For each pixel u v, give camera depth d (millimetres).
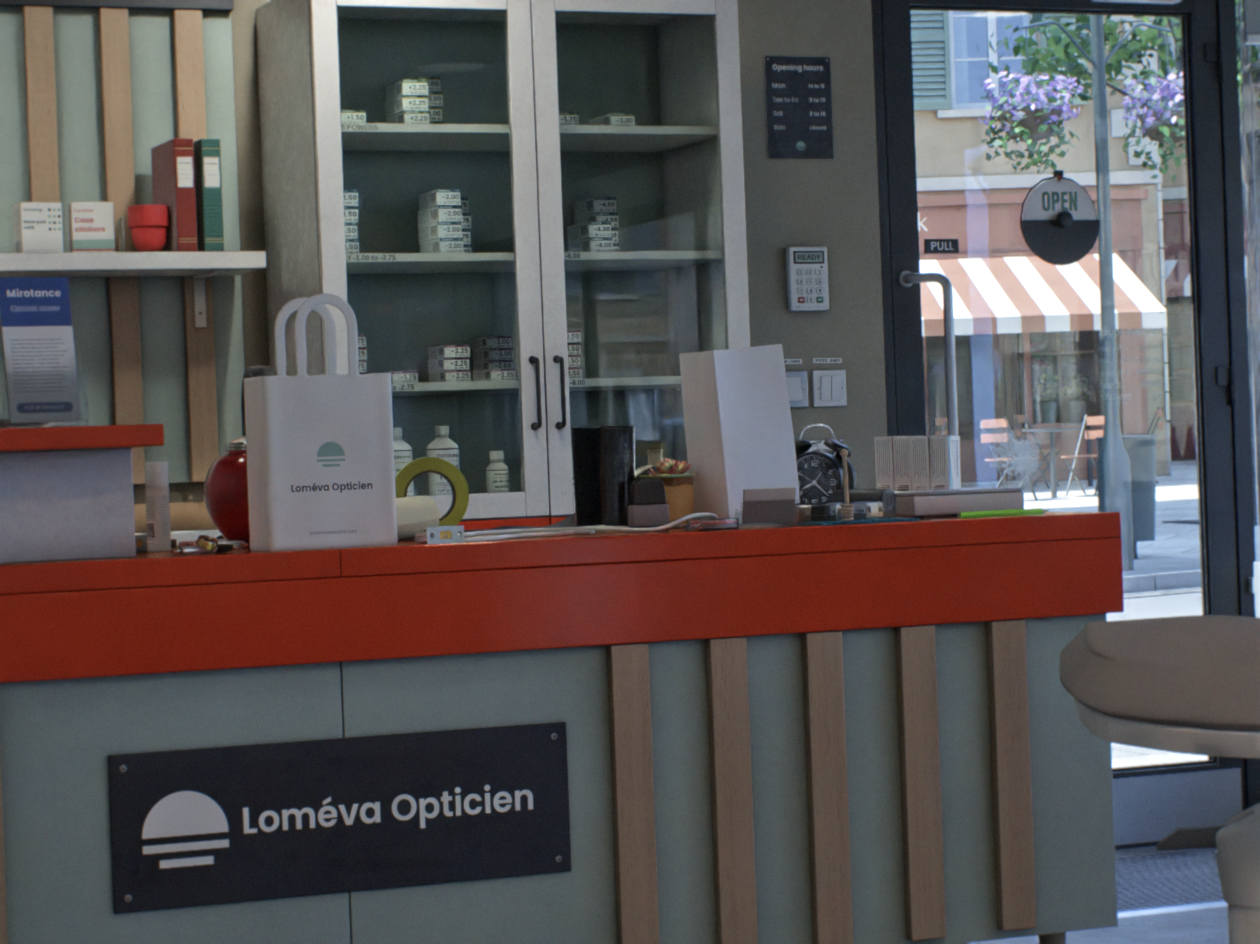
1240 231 7464
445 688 4307
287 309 4365
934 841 4586
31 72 6222
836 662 4525
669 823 4439
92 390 6288
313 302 4286
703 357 4781
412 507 4573
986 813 4644
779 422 4826
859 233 7007
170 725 4153
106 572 4098
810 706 4508
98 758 4114
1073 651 3078
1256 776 7465
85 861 4105
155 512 4455
